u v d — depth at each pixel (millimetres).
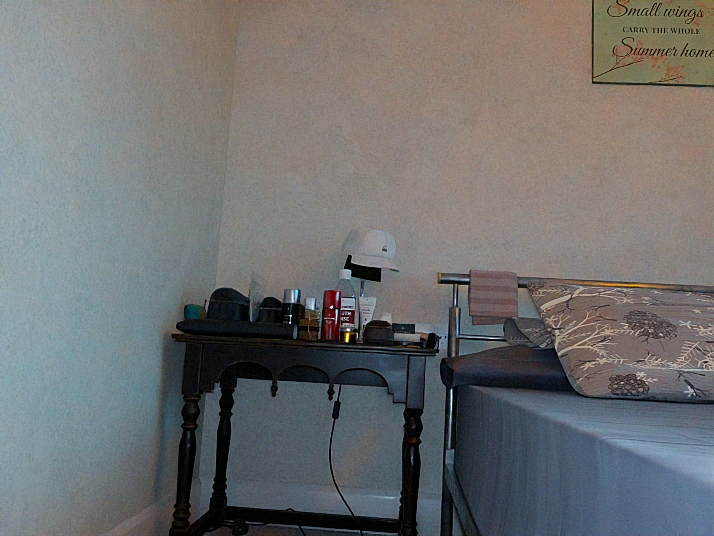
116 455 1515
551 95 2274
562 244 2198
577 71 2280
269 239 2265
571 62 2286
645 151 2225
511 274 2063
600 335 1506
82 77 1273
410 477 1669
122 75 1449
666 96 2247
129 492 1601
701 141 2217
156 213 1688
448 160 2264
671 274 2161
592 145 2239
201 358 1746
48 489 1221
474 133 2272
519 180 2238
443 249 2222
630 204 2203
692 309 1574
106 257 1415
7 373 1075
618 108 2252
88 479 1381
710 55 2239
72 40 1228
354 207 2262
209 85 2077
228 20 2252
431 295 2202
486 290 2053
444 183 2254
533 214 2219
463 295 2195
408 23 2345
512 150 2255
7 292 1064
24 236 1105
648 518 460
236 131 2329
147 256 1642
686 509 398
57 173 1199
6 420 1079
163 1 1663
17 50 1058
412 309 2200
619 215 2200
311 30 2365
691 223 2181
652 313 1558
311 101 2327
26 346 1127
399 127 2292
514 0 2332
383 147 2286
